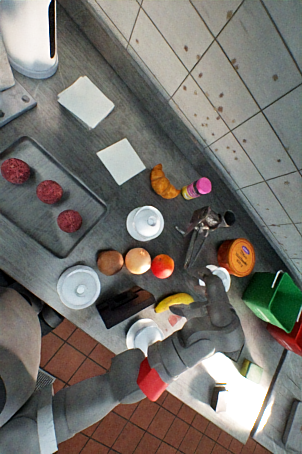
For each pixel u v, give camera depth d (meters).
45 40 0.442
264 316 0.745
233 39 0.402
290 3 0.318
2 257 0.462
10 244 0.471
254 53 0.397
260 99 0.453
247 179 0.648
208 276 0.418
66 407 0.290
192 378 0.660
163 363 0.299
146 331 0.536
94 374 1.344
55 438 0.274
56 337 1.265
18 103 0.490
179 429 1.587
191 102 0.571
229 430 0.710
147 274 0.622
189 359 0.293
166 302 0.611
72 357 1.295
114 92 0.627
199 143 0.665
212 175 0.709
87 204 0.557
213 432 1.730
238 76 0.447
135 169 0.635
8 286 0.579
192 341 0.298
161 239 0.655
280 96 0.424
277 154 0.523
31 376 0.315
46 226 0.506
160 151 0.684
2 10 0.366
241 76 0.443
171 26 0.455
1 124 0.475
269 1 0.331
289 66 0.378
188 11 0.413
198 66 0.485
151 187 0.656
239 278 0.797
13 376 0.287
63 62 0.564
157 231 0.581
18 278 0.472
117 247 0.588
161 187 0.616
